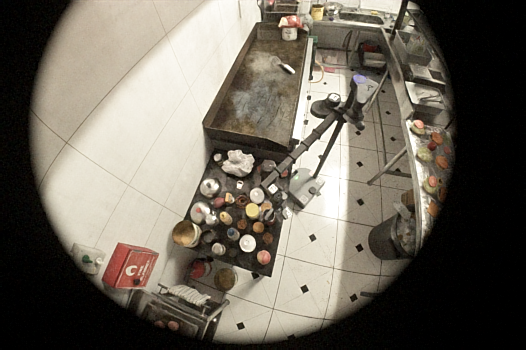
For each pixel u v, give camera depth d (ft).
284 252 5.426
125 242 2.687
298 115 4.959
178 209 4.138
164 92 3.111
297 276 4.987
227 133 4.524
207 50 4.222
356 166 6.747
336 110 3.548
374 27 7.284
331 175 6.683
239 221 3.999
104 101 2.096
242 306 4.678
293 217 6.010
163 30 2.804
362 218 5.662
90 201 2.066
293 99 5.113
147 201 3.106
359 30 7.660
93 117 1.992
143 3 2.322
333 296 4.513
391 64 5.695
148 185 3.082
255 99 5.292
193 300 3.033
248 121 4.840
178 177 3.950
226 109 5.196
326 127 3.422
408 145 4.053
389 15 7.808
